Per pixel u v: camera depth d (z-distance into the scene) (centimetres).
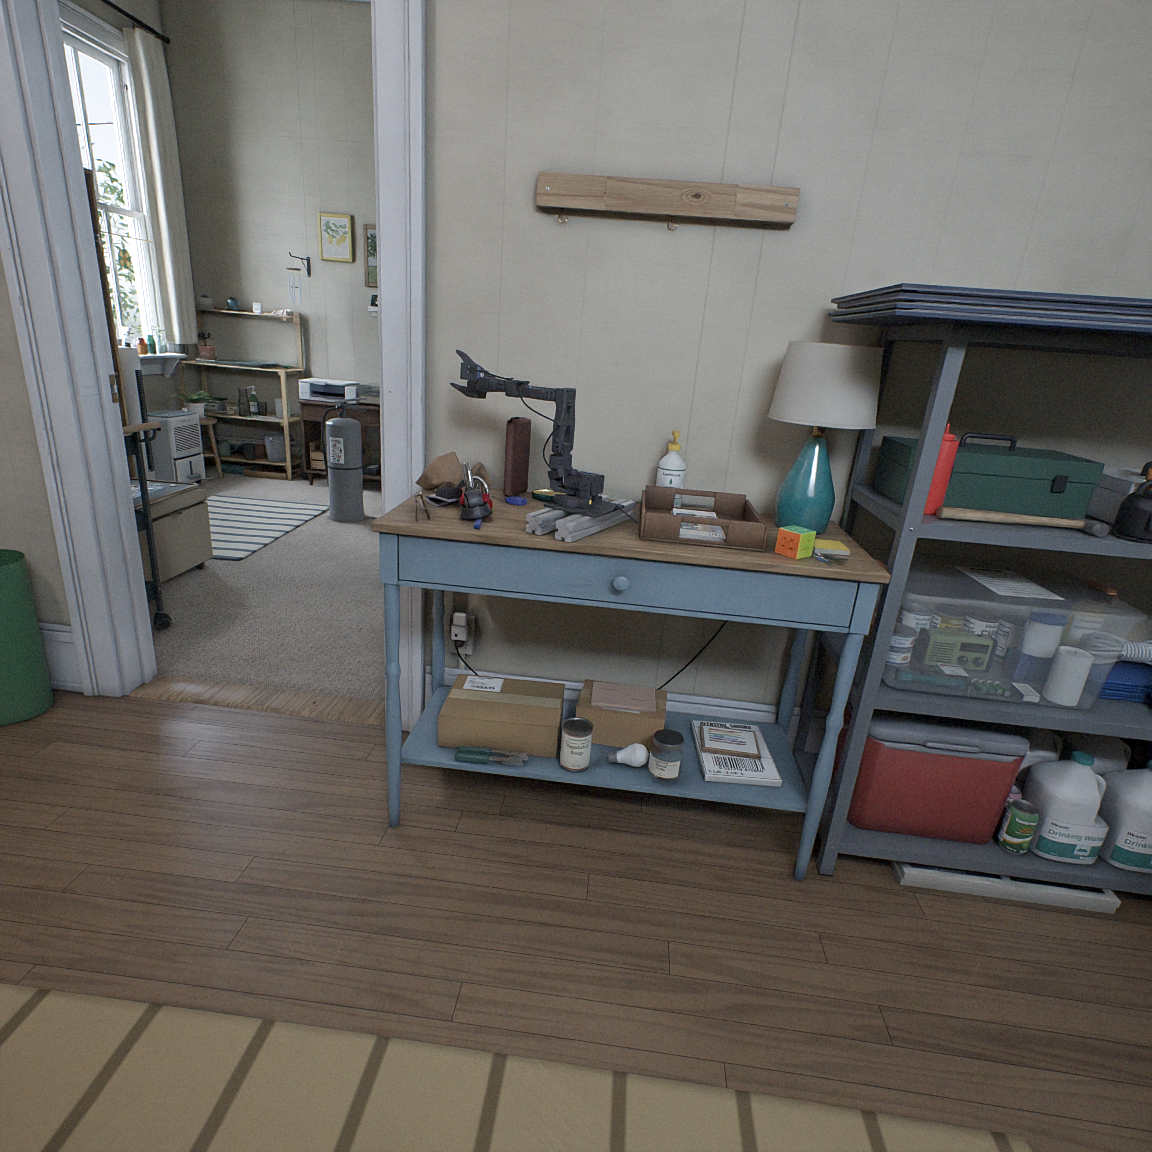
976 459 152.2
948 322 130.6
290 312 504.6
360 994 132.0
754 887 165.7
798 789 170.3
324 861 163.1
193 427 477.8
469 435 186.6
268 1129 109.1
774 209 159.3
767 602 146.0
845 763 160.8
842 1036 131.7
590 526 151.5
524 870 165.1
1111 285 161.2
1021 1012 139.9
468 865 165.2
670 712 200.8
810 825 163.2
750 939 151.2
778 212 159.4
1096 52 147.7
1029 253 160.6
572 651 204.8
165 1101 111.8
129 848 162.6
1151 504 140.0
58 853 159.7
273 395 538.8
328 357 525.2
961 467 153.0
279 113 474.8
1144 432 170.7
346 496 428.0
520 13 154.8
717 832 183.3
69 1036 120.2
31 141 173.2
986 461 152.1
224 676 240.8
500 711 176.0
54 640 218.4
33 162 174.2
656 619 198.9
